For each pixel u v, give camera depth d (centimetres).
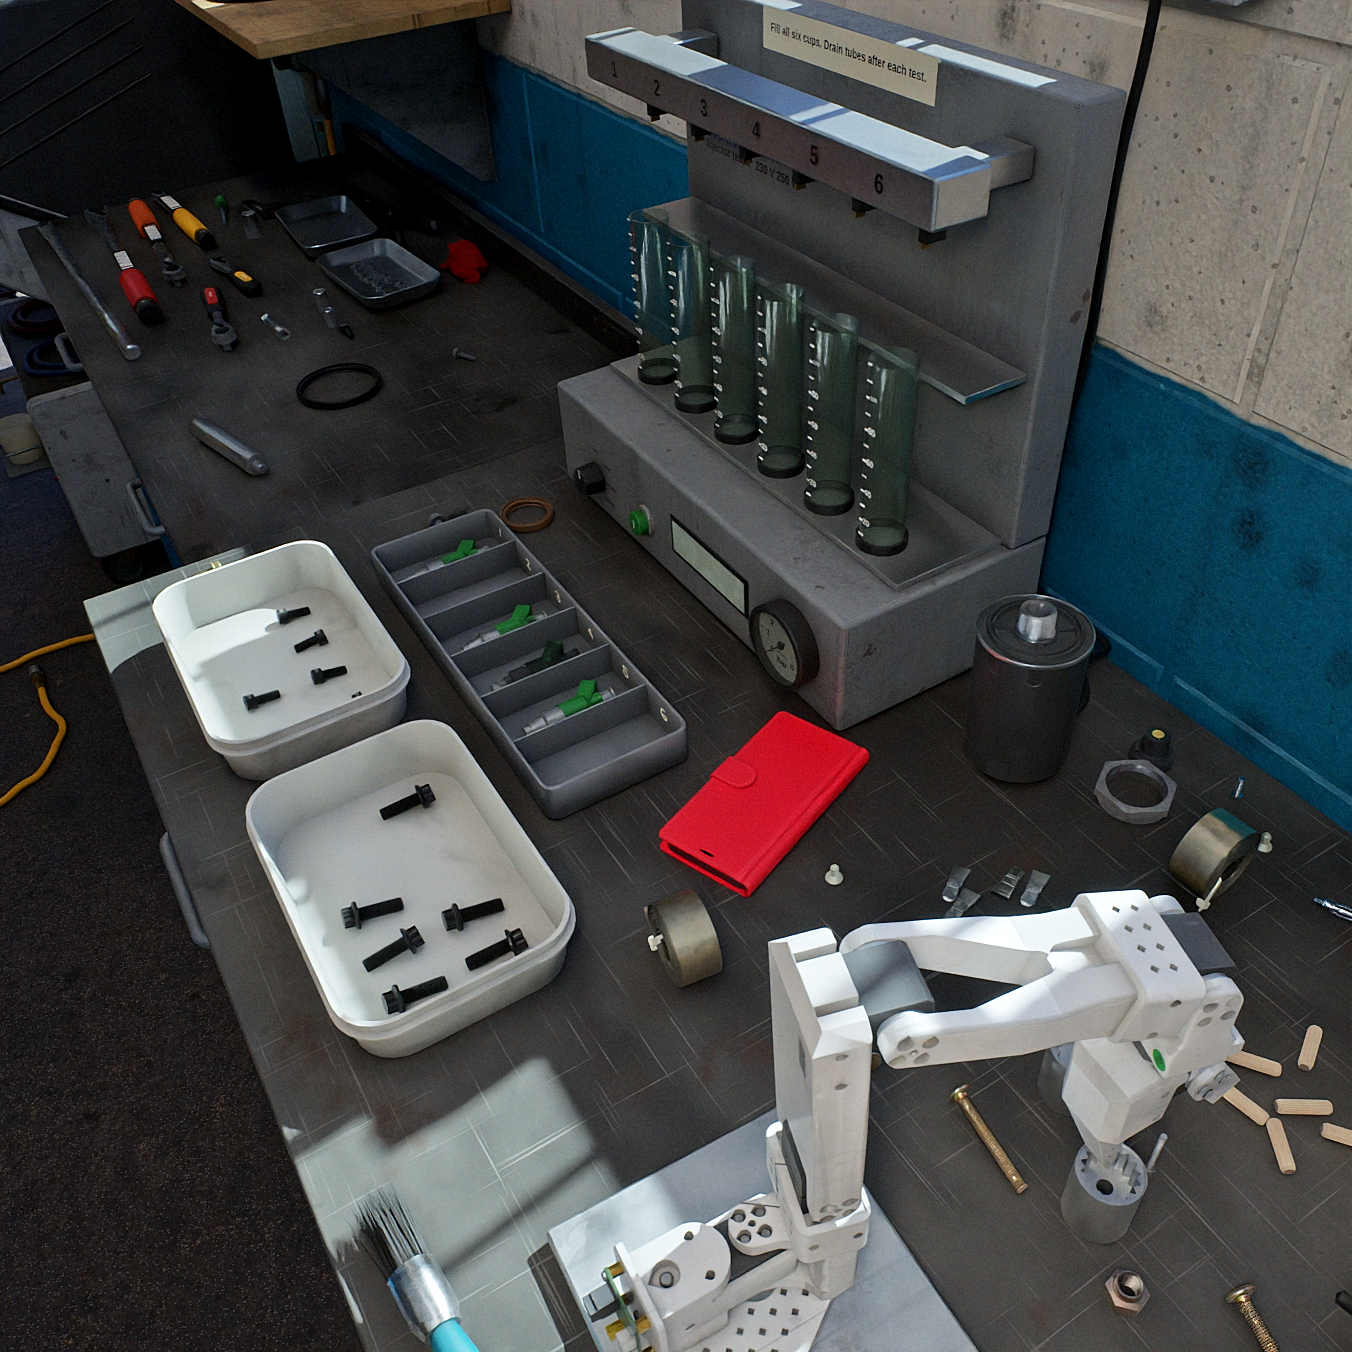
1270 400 78.5
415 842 85.5
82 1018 182.2
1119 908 48.4
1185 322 82.0
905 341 85.5
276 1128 167.2
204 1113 169.4
